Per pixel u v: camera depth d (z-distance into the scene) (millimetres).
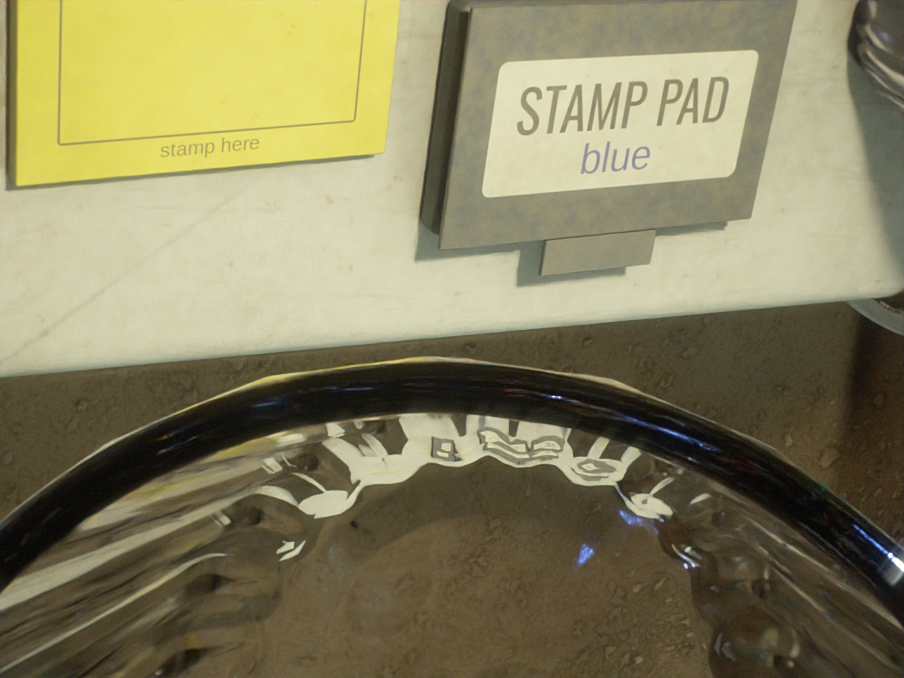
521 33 516
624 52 536
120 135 483
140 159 489
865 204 634
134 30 471
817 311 1741
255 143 503
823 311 1745
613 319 609
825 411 1810
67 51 465
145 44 475
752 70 562
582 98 536
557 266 560
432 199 539
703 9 542
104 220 500
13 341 503
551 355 1608
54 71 466
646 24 535
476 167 529
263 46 491
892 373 1832
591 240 562
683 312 622
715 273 616
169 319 523
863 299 713
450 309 570
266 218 524
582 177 549
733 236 612
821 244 633
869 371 1815
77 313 509
